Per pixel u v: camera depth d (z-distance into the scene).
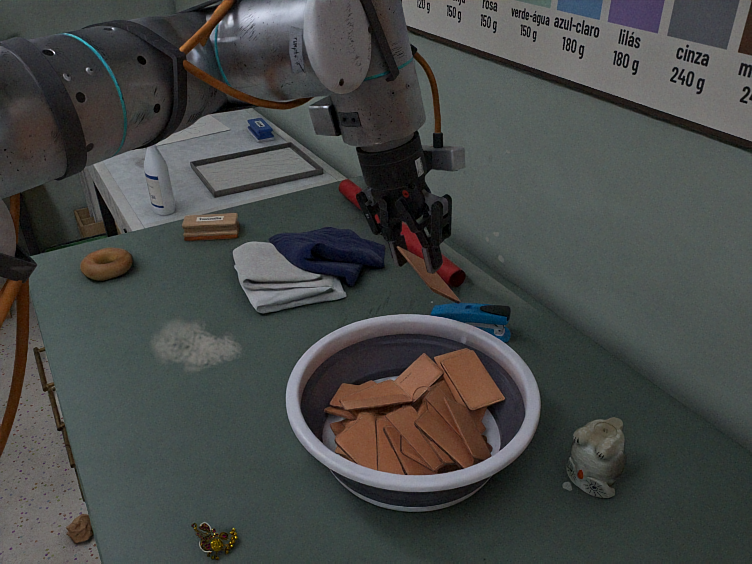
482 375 1.001
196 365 1.152
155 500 0.912
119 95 0.533
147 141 0.597
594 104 1.071
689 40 0.885
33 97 0.476
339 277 1.384
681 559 0.824
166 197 1.697
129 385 1.112
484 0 1.210
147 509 0.900
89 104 0.511
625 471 0.942
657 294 1.067
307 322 1.253
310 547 0.847
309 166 1.969
